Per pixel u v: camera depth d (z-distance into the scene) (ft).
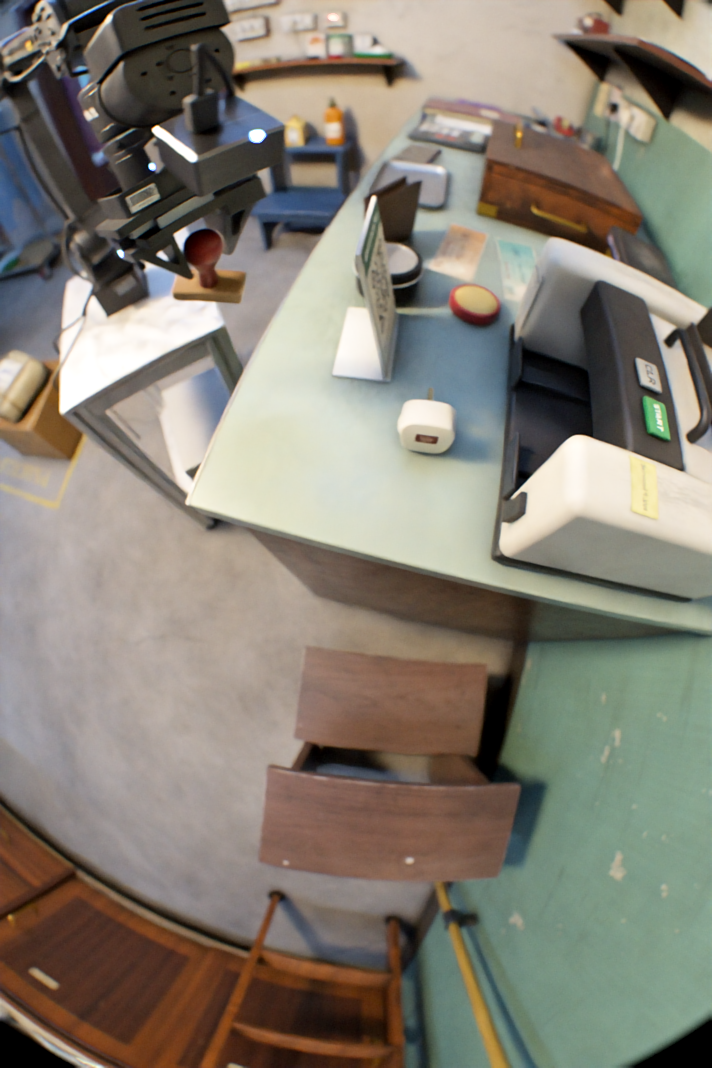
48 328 4.927
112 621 3.400
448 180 1.802
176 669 3.262
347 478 1.145
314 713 2.418
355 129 3.730
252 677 3.250
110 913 1.786
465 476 1.142
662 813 0.864
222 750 3.017
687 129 0.863
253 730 3.089
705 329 0.755
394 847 1.443
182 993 1.082
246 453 1.179
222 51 0.252
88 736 2.984
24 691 3.089
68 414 1.609
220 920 2.299
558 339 1.094
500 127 1.546
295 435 1.195
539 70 2.063
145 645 3.330
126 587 3.516
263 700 3.182
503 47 1.904
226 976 1.503
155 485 2.596
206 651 3.323
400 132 2.174
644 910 0.577
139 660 3.280
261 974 1.670
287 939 2.240
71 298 1.894
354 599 2.878
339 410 1.221
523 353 1.212
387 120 3.496
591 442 0.633
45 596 3.468
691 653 1.135
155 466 2.528
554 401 1.147
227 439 1.197
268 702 3.177
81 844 2.493
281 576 3.549
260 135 0.316
